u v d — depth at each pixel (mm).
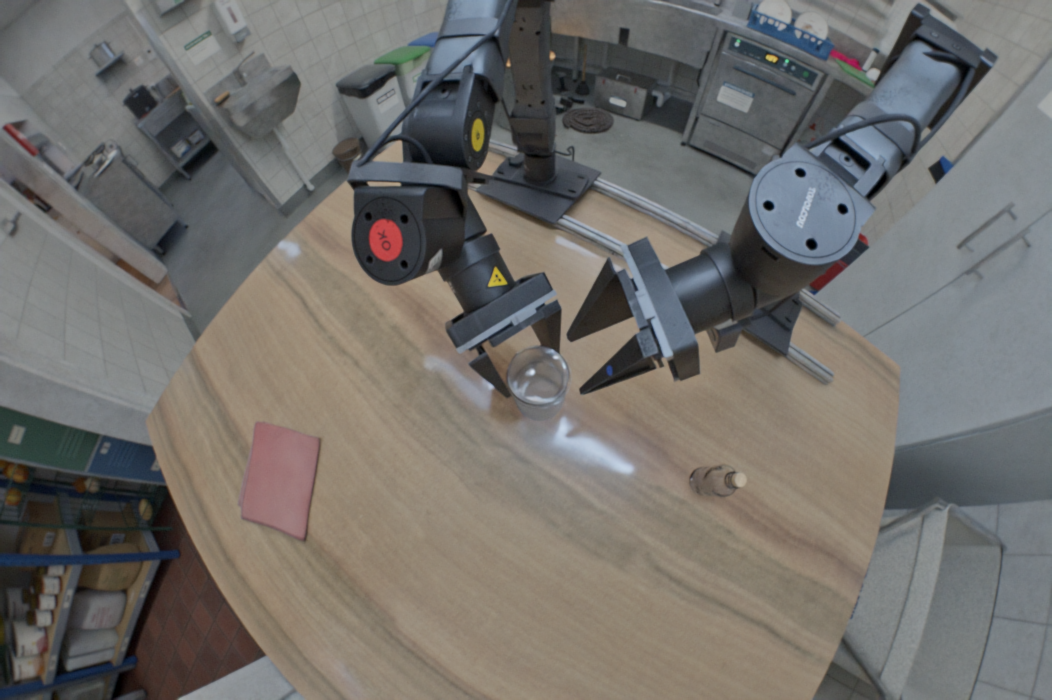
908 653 213
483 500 379
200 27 679
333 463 396
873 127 134
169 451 388
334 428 417
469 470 394
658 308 203
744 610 300
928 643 269
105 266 832
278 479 372
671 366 240
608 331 472
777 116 1371
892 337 583
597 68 2165
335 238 575
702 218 1625
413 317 490
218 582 303
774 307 248
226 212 1899
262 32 953
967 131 575
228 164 2287
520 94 379
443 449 406
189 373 456
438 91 197
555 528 363
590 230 530
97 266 752
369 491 381
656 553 344
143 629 662
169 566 851
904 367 510
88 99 1017
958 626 230
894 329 583
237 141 1204
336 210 613
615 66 2130
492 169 638
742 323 263
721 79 1396
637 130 2010
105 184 1069
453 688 273
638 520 363
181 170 2154
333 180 1894
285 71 1036
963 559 304
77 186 968
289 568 328
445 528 364
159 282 1642
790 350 429
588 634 305
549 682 279
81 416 379
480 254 249
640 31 1421
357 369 455
